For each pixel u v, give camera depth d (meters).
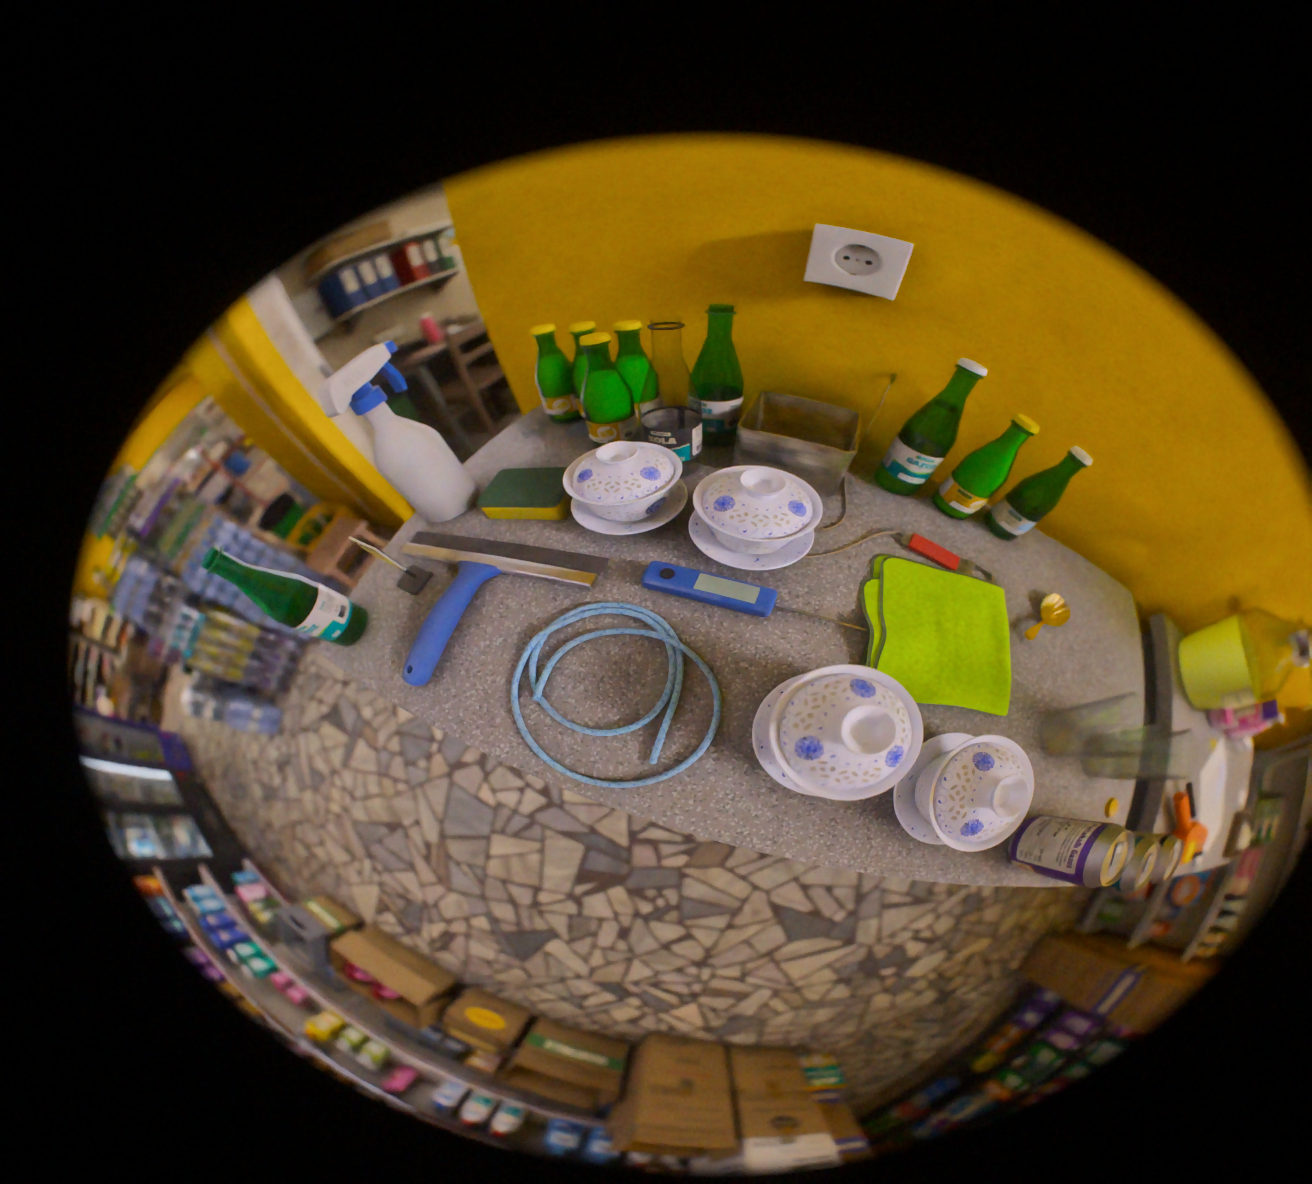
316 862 0.795
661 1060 0.491
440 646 0.273
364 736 1.018
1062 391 0.174
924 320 0.177
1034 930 0.787
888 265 0.110
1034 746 0.270
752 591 0.291
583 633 0.295
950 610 0.308
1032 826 0.222
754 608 0.288
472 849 0.921
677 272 0.185
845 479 0.362
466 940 0.783
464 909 0.834
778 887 0.926
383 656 0.281
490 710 0.271
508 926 0.828
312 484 0.975
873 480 0.367
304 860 0.783
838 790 0.204
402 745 1.020
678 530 0.331
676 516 0.337
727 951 0.839
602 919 0.869
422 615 0.296
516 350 0.325
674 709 0.272
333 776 0.950
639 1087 0.319
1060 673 0.296
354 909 0.745
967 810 0.185
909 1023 0.648
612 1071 0.422
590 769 0.259
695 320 0.257
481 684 0.277
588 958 0.806
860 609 0.309
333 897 0.744
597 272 0.186
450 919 0.810
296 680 1.066
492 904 0.854
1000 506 0.319
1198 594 0.256
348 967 0.431
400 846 0.892
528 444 0.378
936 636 0.298
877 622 0.295
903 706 0.213
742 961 0.824
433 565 0.315
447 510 0.317
